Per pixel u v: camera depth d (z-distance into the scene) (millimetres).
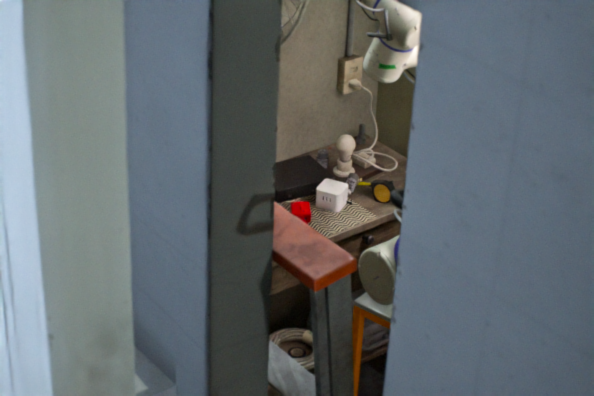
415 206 1816
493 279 1719
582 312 1592
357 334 3468
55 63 1453
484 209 1694
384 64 2991
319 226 3557
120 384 1755
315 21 3739
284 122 3841
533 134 1575
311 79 3835
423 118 1745
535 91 1550
